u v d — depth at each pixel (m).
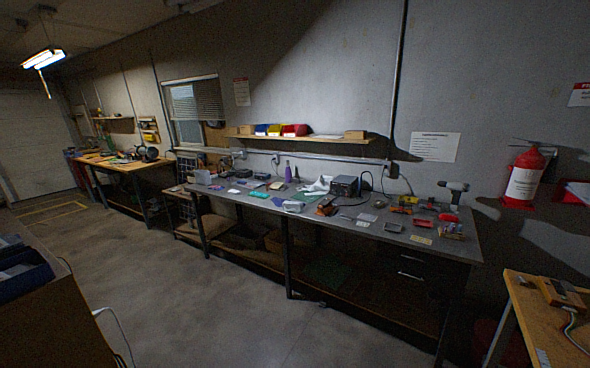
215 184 2.285
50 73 4.690
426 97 1.546
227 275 2.315
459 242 1.203
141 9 2.305
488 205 1.561
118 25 2.703
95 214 3.844
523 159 1.300
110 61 3.548
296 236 2.643
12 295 0.515
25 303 0.526
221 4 2.157
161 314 1.905
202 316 1.871
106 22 2.597
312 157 2.148
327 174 2.152
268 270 2.360
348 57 1.722
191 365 1.516
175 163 3.519
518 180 1.337
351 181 1.825
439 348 1.368
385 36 1.556
